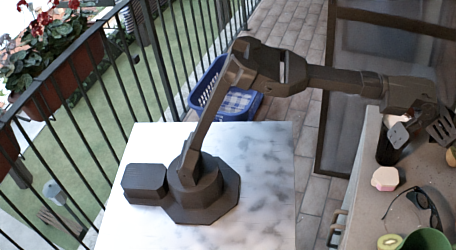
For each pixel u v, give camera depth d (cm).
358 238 70.1
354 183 93.9
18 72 108.4
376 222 72.2
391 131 66.5
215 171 79.9
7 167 103.8
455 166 77.1
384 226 71.1
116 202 85.5
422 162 81.9
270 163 90.2
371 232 70.6
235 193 83.6
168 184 80.9
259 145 94.9
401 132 64.2
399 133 64.6
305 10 327.9
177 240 76.6
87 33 126.4
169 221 80.5
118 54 1478.5
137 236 78.0
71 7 125.3
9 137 100.5
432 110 55.9
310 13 323.0
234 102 239.3
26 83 108.7
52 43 119.7
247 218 79.3
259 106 235.6
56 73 120.3
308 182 188.2
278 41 290.7
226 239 75.8
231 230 77.4
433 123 63.0
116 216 82.4
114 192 87.9
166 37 184.3
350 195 99.8
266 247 73.4
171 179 79.4
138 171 85.5
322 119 160.4
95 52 141.7
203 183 77.8
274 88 53.9
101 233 79.0
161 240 76.9
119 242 77.0
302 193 183.7
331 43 130.5
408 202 74.3
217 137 98.6
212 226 78.6
